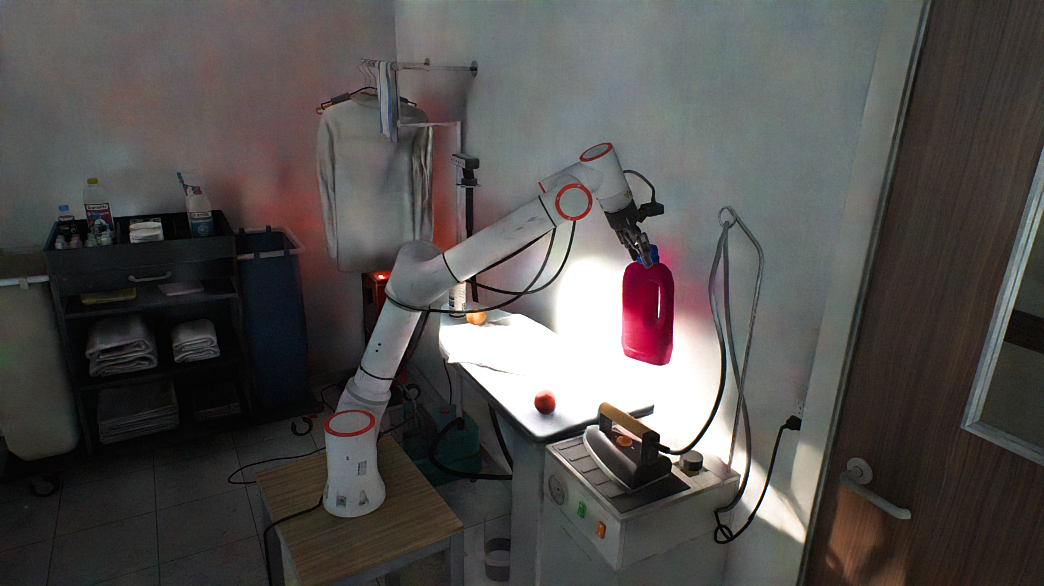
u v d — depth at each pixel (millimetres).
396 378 1661
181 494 2744
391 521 1552
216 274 2722
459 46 2662
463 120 2729
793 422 1416
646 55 1701
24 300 2451
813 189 1327
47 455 2675
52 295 2561
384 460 1779
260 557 2421
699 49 1540
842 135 1256
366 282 3342
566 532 1553
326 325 3575
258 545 2478
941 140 1101
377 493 1594
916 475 1222
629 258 1882
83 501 2689
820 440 1379
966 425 1134
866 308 1260
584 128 1985
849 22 1214
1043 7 958
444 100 2870
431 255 1541
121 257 2526
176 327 2938
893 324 1218
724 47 1475
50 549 2435
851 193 1239
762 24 1379
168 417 2870
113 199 2915
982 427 1131
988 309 1075
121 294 2693
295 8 3028
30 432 2598
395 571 2027
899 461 1247
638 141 1776
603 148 1490
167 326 3128
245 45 2977
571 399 1759
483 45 2480
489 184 2601
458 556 1567
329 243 2799
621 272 1925
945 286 1128
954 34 1063
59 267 2439
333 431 1519
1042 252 2259
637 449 1455
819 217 1324
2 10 2551
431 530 1527
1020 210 1017
